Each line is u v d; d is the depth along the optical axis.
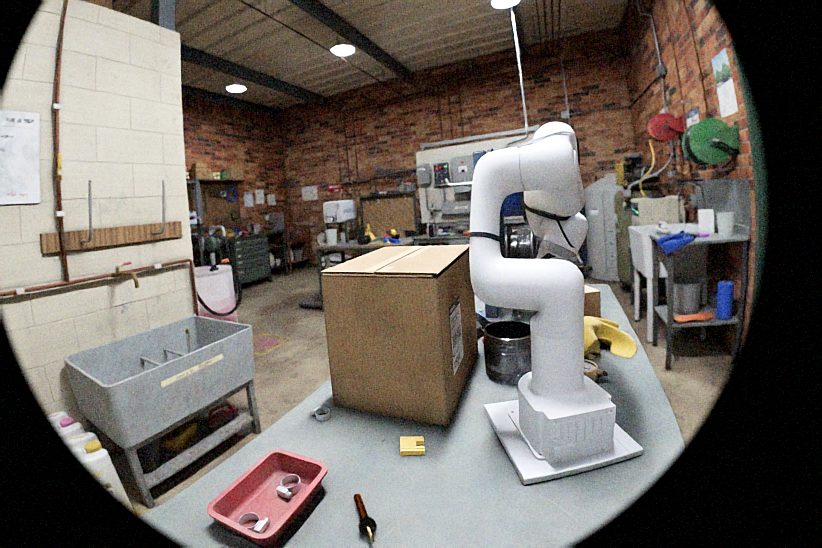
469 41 4.945
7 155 1.303
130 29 1.895
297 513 0.392
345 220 4.151
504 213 1.018
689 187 2.765
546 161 0.536
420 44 4.944
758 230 1.577
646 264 2.387
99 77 1.737
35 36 1.394
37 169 1.441
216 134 6.059
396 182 6.342
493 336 0.708
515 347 0.682
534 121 5.203
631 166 3.340
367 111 6.555
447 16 4.182
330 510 0.409
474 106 5.619
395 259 0.733
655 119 2.875
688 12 2.188
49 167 1.502
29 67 1.388
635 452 0.418
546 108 5.110
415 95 6.089
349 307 0.648
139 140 1.946
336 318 0.661
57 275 1.503
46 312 1.432
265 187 7.048
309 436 0.576
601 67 4.710
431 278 0.574
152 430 1.300
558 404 0.466
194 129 5.659
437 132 5.934
